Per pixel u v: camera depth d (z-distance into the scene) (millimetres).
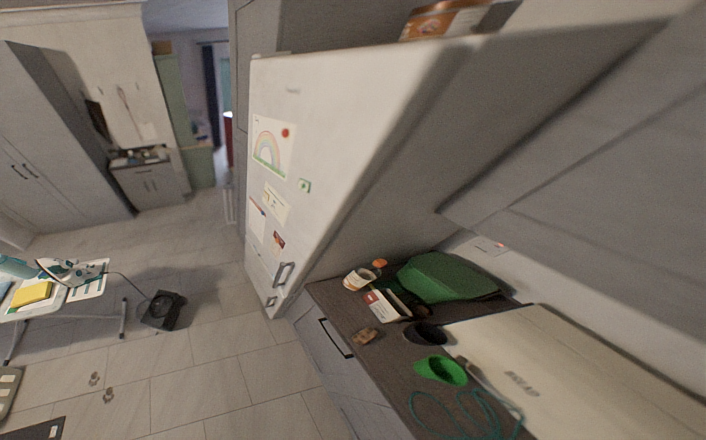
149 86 2003
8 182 1946
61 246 2456
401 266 939
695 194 280
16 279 1081
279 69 507
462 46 237
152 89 2029
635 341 516
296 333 1304
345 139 384
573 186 365
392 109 292
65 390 1320
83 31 1620
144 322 1370
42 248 2456
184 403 1220
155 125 2309
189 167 2911
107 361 1433
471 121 333
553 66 283
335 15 595
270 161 710
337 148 409
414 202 516
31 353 1517
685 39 256
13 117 1548
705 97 259
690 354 458
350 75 336
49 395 1306
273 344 1430
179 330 1560
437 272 717
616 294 353
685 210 288
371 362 664
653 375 507
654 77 277
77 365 1429
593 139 330
